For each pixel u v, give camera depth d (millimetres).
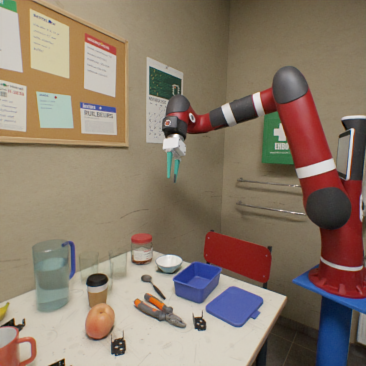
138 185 1284
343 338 911
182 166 1575
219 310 794
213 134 1851
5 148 801
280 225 1795
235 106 962
